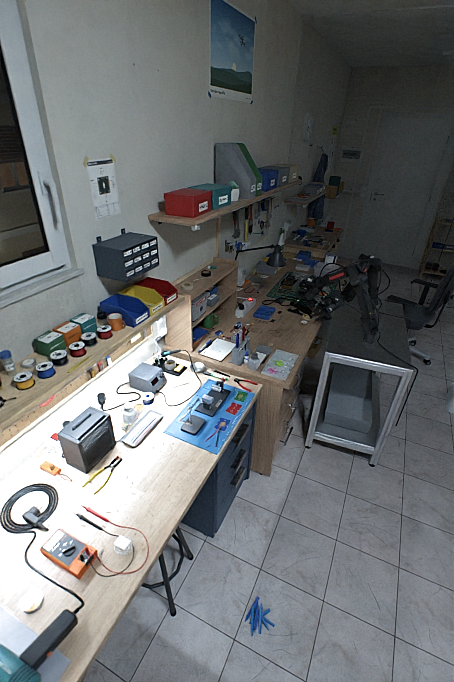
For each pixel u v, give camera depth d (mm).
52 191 1073
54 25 983
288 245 3571
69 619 819
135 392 1605
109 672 1315
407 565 1680
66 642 821
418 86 4395
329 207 5557
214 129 1911
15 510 1104
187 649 1384
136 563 980
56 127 1073
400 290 4662
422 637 1432
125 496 1159
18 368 1125
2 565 962
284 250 3637
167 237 1767
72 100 1098
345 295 2129
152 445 1349
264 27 2133
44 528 1037
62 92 1060
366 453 2273
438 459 2242
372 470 2158
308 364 3125
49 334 1193
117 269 1327
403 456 2258
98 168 1261
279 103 2663
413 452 2288
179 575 1620
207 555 1702
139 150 1428
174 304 1572
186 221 1507
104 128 1240
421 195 4939
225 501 1721
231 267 2171
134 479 1217
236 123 2122
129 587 927
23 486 1179
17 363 1148
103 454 1281
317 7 2450
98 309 1448
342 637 1430
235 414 1502
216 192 1677
